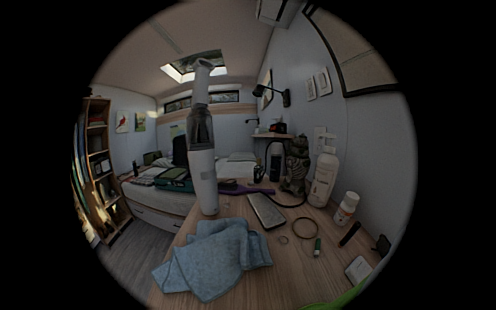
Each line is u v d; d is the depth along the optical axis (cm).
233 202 26.9
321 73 18.0
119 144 71.1
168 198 59.8
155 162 125.7
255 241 13.4
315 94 26.5
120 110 56.4
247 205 25.6
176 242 12.1
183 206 61.2
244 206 25.2
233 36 42.5
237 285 6.4
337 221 13.6
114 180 47.6
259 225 18.6
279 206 24.4
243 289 5.8
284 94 51.1
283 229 16.8
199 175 17.6
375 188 8.0
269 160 86.3
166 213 64.9
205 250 10.1
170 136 172.8
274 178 37.9
